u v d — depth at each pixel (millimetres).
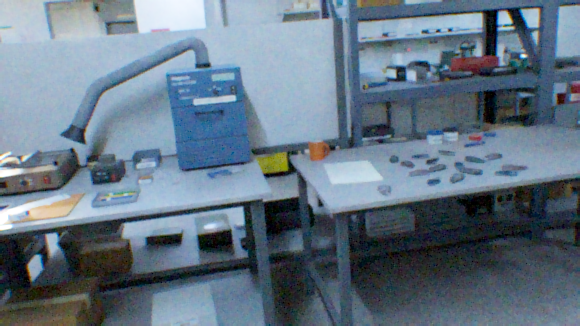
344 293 1740
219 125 1904
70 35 10558
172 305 1977
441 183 1776
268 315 1733
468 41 4857
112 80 1936
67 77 2148
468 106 5490
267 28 2270
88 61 2150
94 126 2221
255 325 1949
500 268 2627
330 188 1822
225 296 2192
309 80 2370
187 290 2089
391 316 2267
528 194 3139
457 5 2495
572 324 2101
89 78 2168
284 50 2311
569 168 1830
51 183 1791
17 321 1758
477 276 2563
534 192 2863
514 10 2915
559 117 2542
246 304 2111
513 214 2978
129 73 1946
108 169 1836
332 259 2492
